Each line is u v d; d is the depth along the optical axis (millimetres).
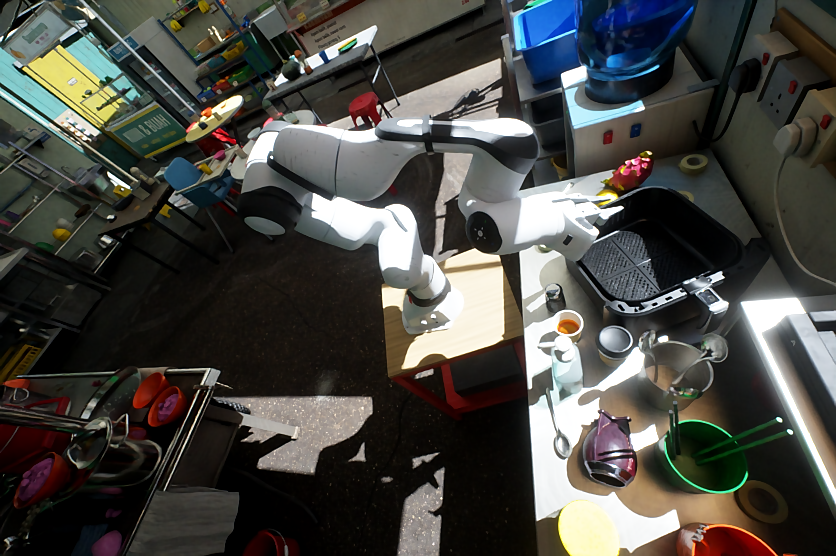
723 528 474
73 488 950
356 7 4159
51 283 4096
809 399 406
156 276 3784
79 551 1051
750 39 682
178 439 1152
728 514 515
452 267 1169
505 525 1297
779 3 592
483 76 3292
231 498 1206
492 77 3212
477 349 966
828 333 421
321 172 507
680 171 874
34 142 4002
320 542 1534
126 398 1371
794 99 532
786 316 432
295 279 2707
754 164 725
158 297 3486
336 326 2238
